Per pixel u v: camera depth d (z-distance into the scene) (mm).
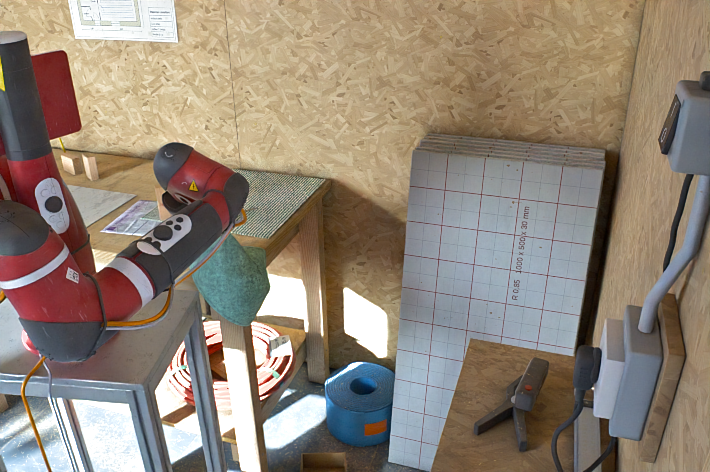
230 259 1537
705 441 530
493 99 1802
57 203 1185
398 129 1936
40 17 2179
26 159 1134
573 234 1672
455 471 997
